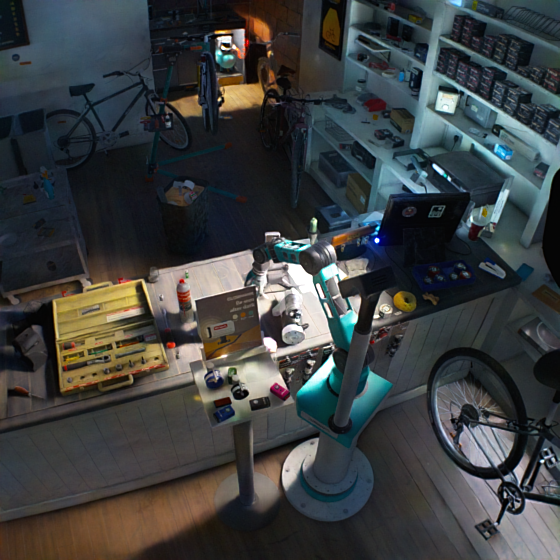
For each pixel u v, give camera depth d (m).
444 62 2.982
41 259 3.456
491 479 2.279
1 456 1.815
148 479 2.345
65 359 1.908
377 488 2.449
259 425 2.406
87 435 1.935
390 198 2.293
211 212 4.228
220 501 2.347
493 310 2.576
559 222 0.750
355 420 1.754
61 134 4.707
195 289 2.264
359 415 1.771
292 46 5.506
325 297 1.695
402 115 3.712
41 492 2.103
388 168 3.359
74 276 3.311
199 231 3.750
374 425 2.743
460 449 2.443
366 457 2.588
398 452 2.614
